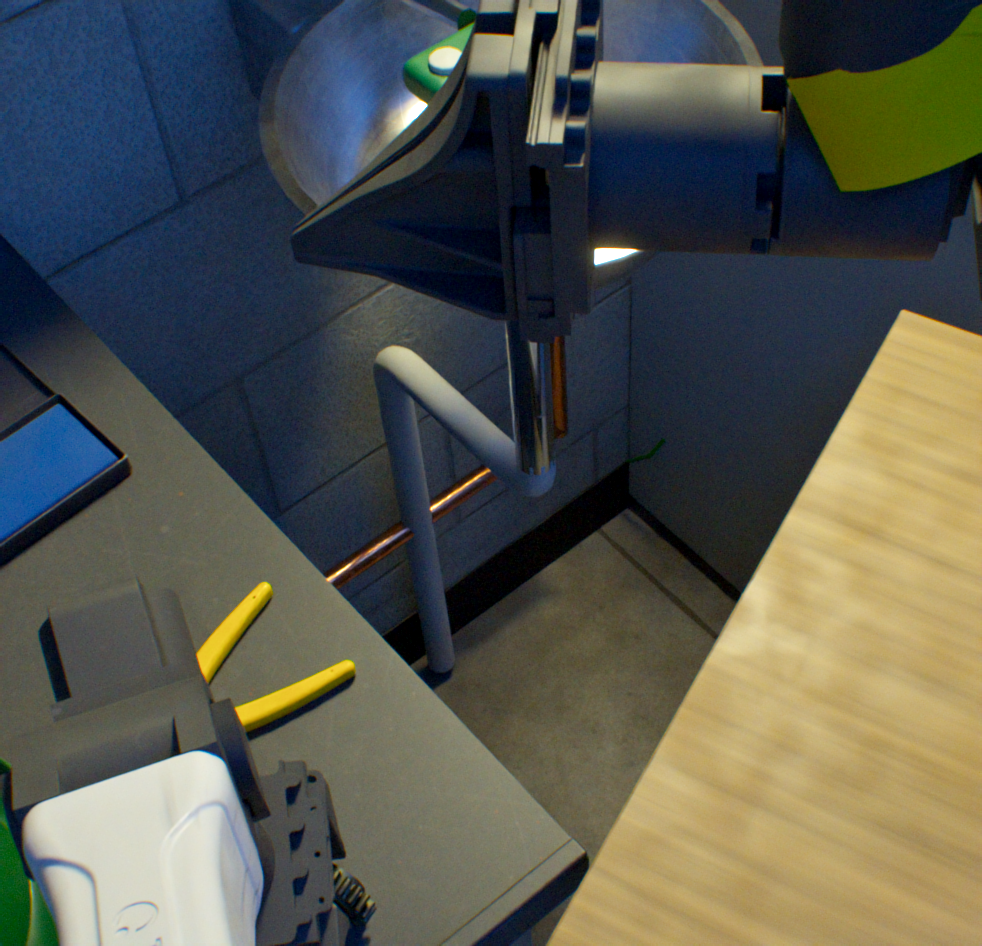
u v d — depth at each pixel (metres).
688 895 0.773
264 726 0.860
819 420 1.554
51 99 1.070
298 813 0.709
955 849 0.780
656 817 0.798
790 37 0.440
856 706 0.828
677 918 0.767
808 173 0.465
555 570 1.979
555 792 1.804
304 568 0.919
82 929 0.451
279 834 0.700
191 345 1.311
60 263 1.164
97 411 0.996
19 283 1.065
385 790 0.834
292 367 1.415
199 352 1.323
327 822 0.718
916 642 0.849
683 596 1.947
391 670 0.876
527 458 1.279
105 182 1.145
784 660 0.846
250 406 1.410
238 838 0.506
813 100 0.444
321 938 0.704
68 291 1.186
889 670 0.840
